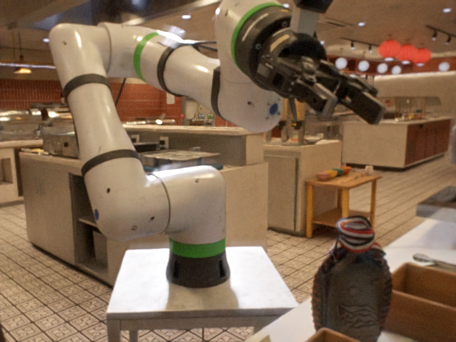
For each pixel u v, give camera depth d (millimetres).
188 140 2824
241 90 660
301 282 2918
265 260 1010
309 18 484
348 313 584
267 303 793
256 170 2591
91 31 913
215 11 5359
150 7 3251
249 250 1081
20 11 3001
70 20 3745
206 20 5897
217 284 875
